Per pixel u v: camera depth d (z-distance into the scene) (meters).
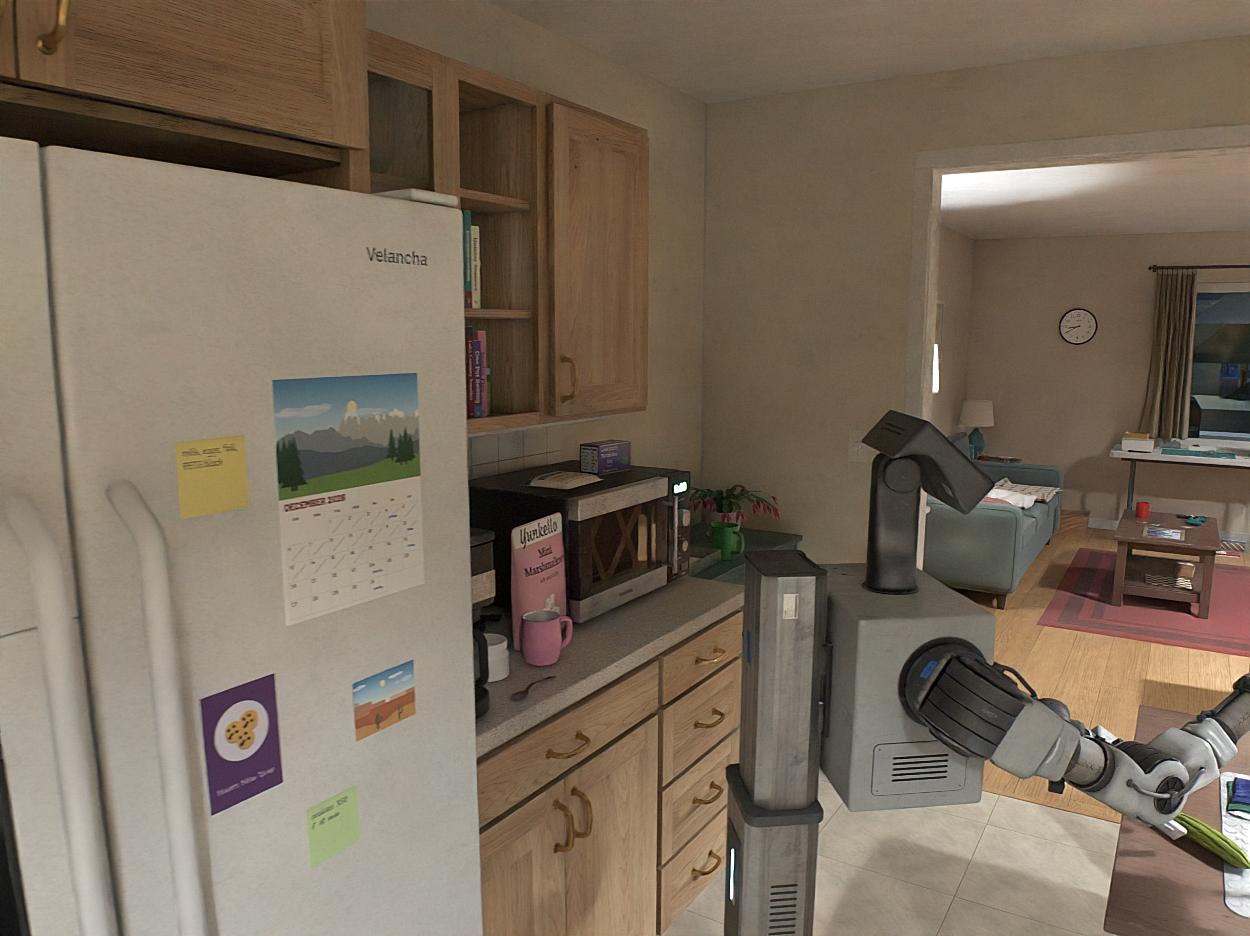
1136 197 5.214
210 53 1.034
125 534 0.809
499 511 2.118
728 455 3.422
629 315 2.358
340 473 1.015
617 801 1.925
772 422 3.306
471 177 2.139
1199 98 2.451
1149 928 1.224
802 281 3.172
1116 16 2.279
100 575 0.792
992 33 2.449
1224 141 2.425
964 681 1.046
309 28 1.144
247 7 1.063
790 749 1.234
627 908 2.005
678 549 2.385
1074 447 7.456
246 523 0.917
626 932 2.011
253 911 0.959
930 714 1.064
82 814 0.732
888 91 2.920
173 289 0.827
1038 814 2.931
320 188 0.959
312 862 1.024
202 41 1.022
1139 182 4.714
